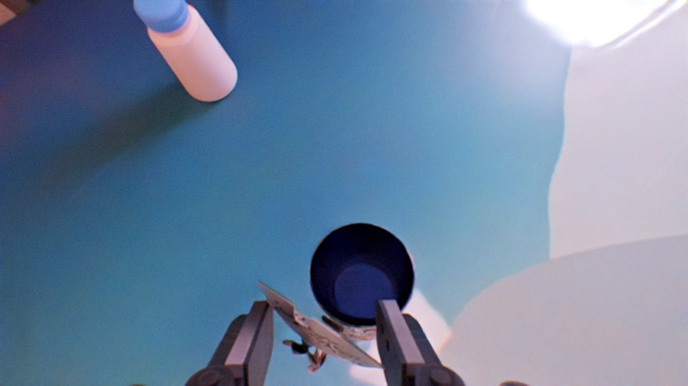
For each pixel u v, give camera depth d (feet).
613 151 1.013
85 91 1.078
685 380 0.863
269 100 1.064
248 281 0.932
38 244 0.962
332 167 1.009
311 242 0.956
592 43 1.103
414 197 0.985
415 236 0.958
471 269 0.934
